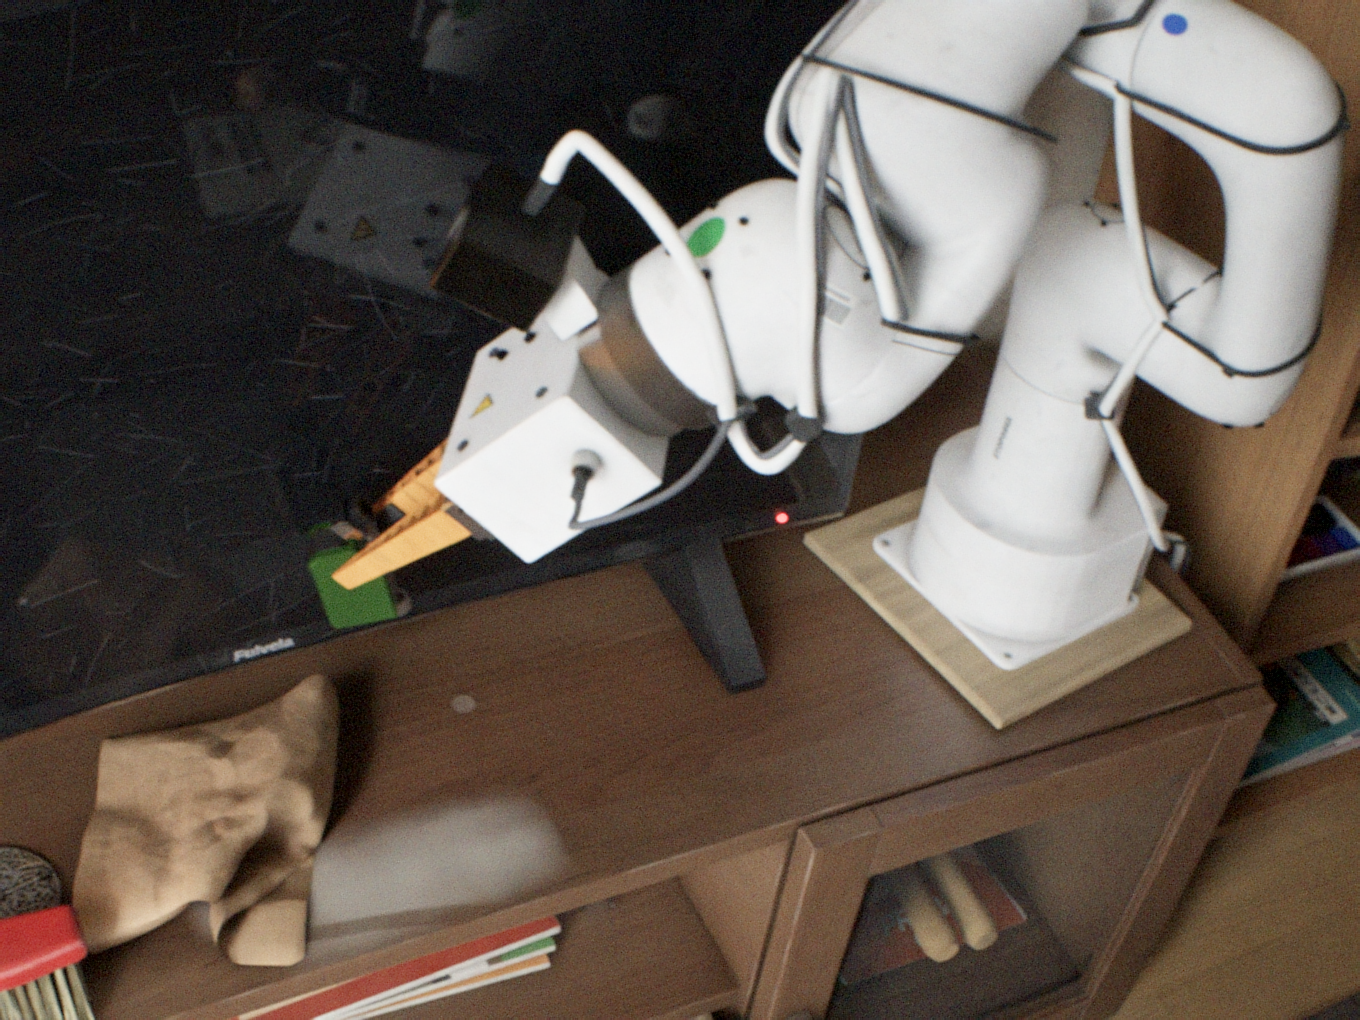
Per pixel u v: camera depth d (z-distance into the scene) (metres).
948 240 0.676
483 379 0.769
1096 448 0.947
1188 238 1.098
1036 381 0.916
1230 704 1.051
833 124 0.618
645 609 1.051
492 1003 1.097
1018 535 0.992
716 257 0.652
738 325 0.659
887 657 1.042
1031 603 1.017
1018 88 0.628
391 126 0.699
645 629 1.041
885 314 0.666
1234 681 1.058
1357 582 1.332
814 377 0.684
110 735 0.972
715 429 0.937
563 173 0.757
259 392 0.793
